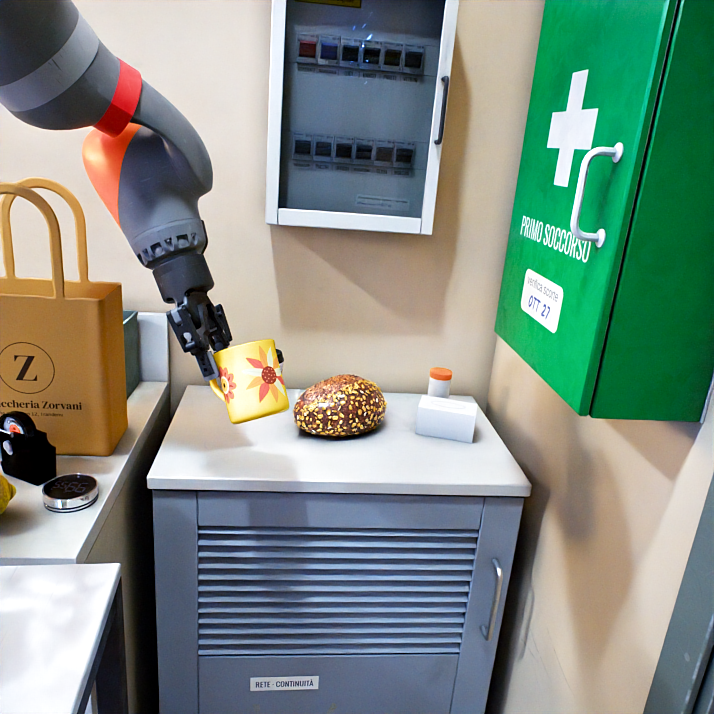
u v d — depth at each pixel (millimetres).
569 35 706
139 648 1109
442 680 1133
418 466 1036
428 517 1016
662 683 689
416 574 1059
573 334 663
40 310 883
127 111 736
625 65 581
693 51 535
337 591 1060
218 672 1080
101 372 920
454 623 1105
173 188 827
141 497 1072
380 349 1305
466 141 1184
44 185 928
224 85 1113
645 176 567
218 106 1124
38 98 680
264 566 1021
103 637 617
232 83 1114
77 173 1138
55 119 705
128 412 1119
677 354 629
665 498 718
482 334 1315
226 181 1167
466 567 1060
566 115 704
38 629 586
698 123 555
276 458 1024
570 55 701
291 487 968
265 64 1109
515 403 1198
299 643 1076
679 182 571
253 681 1093
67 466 929
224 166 1158
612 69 605
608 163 605
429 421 1139
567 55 709
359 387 1115
